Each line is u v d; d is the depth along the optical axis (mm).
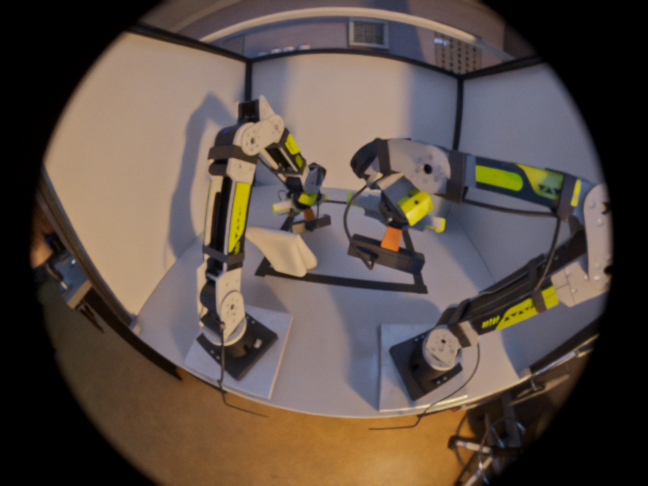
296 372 344
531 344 248
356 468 467
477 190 674
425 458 438
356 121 874
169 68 281
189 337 373
